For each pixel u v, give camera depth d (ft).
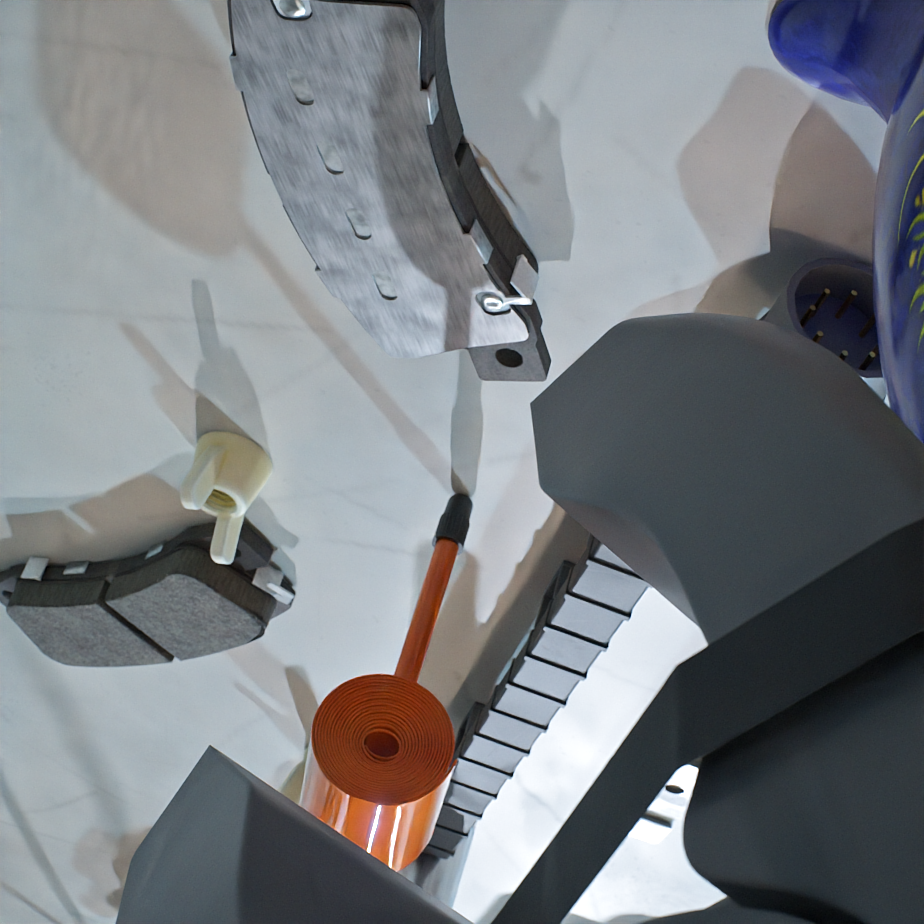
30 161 1.271
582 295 1.234
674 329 0.490
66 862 2.486
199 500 1.442
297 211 1.160
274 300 1.329
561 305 1.249
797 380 0.395
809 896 0.291
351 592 1.647
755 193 1.113
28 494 1.661
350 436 1.445
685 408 0.435
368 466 1.473
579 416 0.500
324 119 1.085
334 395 1.405
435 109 1.066
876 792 0.293
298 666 1.795
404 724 1.273
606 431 0.470
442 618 1.641
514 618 1.607
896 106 0.811
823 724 0.313
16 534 1.732
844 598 0.322
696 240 1.161
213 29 1.120
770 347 0.422
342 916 0.476
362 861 0.515
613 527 0.449
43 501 1.664
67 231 1.326
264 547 1.603
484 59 1.083
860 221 1.108
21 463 1.619
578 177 1.144
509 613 1.603
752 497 0.375
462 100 1.116
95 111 1.211
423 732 1.270
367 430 1.432
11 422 1.566
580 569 1.396
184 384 1.448
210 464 1.457
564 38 1.053
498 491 1.453
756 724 0.317
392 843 1.284
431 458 1.440
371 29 1.015
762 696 0.321
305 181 1.135
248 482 1.479
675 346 0.478
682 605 0.488
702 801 0.325
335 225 1.161
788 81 1.033
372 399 1.397
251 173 1.222
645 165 1.119
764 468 0.380
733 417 0.408
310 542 1.594
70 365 1.469
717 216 1.139
